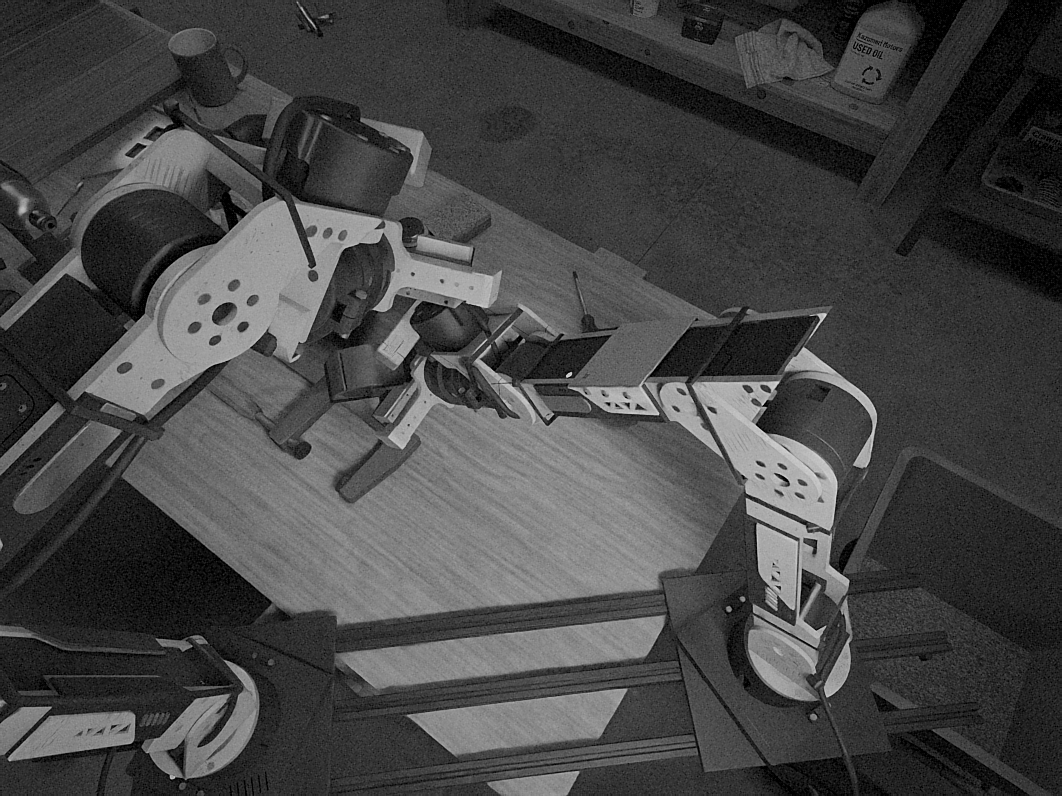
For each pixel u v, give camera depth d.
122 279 0.274
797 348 0.345
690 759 1.352
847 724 0.661
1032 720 1.052
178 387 0.891
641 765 1.347
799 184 2.177
